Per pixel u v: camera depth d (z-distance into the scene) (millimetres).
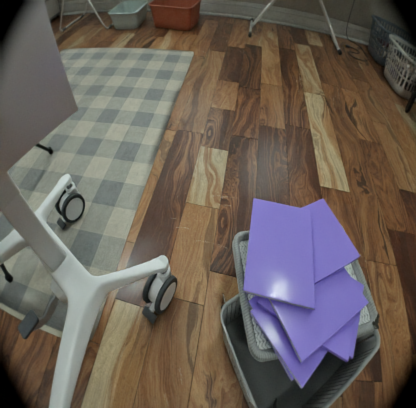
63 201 783
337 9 1931
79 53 1709
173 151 1066
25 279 704
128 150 1061
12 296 668
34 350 591
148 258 770
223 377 586
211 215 872
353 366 512
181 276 738
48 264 503
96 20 2197
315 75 1541
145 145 1082
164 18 1911
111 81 1428
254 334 512
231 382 579
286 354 457
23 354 579
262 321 499
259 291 495
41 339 610
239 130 1163
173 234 823
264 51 1727
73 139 1106
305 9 2011
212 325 659
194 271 748
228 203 905
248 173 997
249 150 1080
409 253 786
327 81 1502
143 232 825
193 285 723
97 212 865
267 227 584
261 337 507
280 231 576
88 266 744
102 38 1883
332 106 1324
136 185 944
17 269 721
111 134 1126
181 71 1500
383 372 572
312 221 600
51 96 243
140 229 832
